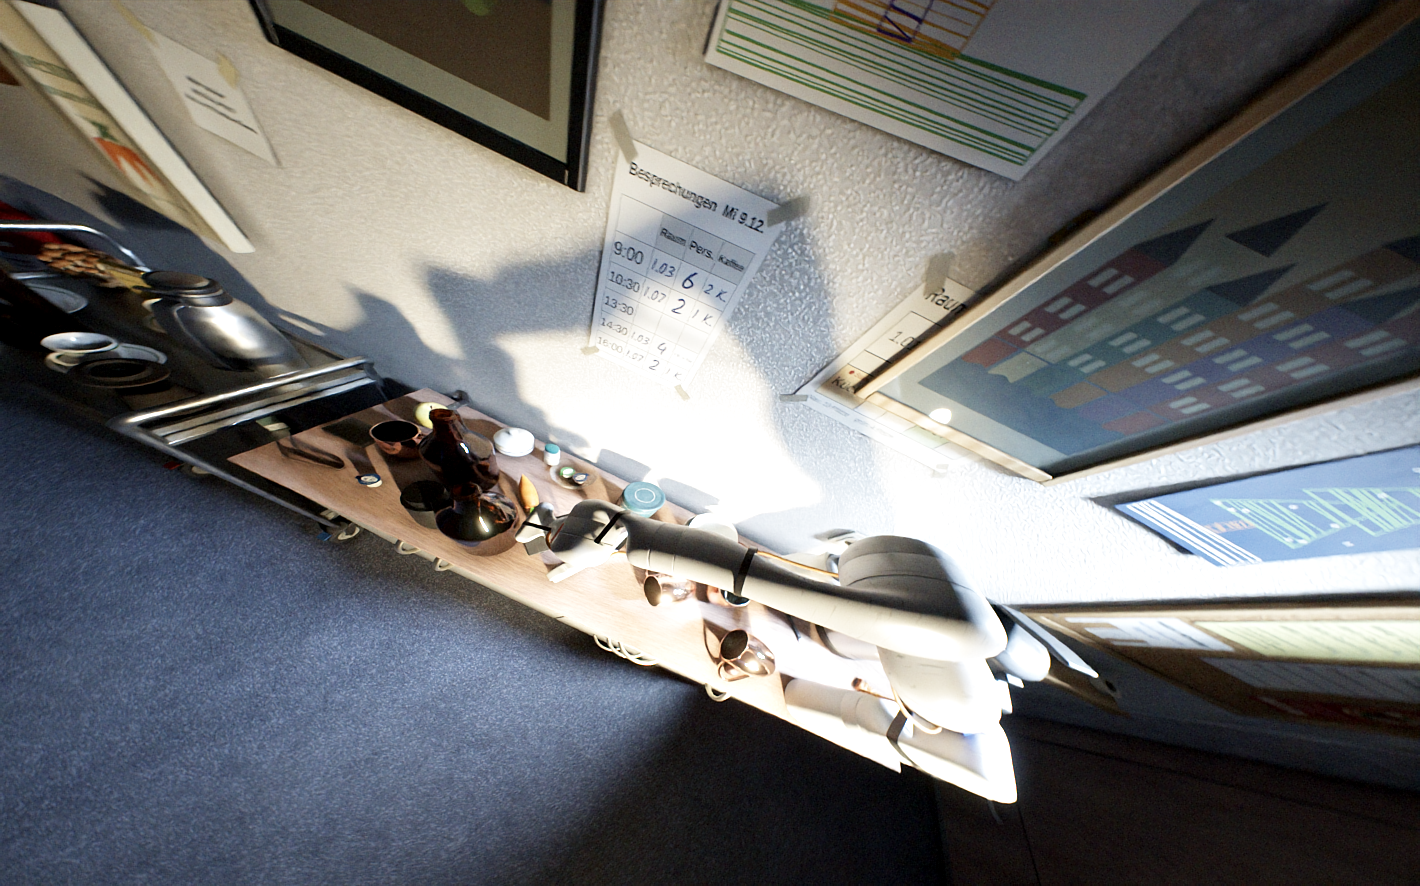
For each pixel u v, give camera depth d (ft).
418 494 1.686
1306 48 0.562
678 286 1.304
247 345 2.099
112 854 2.295
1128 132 0.685
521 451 2.428
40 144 2.129
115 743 2.591
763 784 3.786
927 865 3.779
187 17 1.185
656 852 3.151
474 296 1.771
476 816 2.939
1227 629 1.632
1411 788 2.159
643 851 3.127
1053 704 3.299
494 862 2.803
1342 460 0.977
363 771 2.901
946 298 1.017
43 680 2.677
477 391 2.594
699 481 2.435
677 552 0.915
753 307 1.263
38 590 2.988
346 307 2.327
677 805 3.425
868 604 0.682
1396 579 1.186
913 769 4.443
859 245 0.995
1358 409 0.881
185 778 2.589
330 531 3.542
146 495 3.714
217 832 2.479
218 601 3.326
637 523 1.020
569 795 3.216
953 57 0.686
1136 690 2.504
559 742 3.454
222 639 3.158
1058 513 1.495
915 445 1.485
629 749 3.603
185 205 1.822
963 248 0.916
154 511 3.642
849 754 4.306
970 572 2.094
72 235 3.088
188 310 1.859
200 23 1.185
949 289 0.997
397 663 3.454
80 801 2.386
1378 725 1.786
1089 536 1.533
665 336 1.516
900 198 0.884
